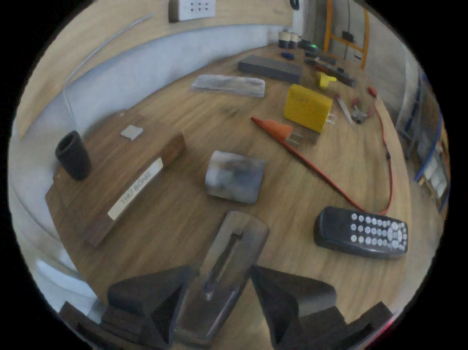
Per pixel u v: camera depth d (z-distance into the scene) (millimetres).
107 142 217
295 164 237
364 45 1123
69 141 153
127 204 186
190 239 174
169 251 165
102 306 547
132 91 314
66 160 137
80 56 146
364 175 229
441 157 974
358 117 317
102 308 546
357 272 142
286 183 218
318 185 217
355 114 323
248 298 138
